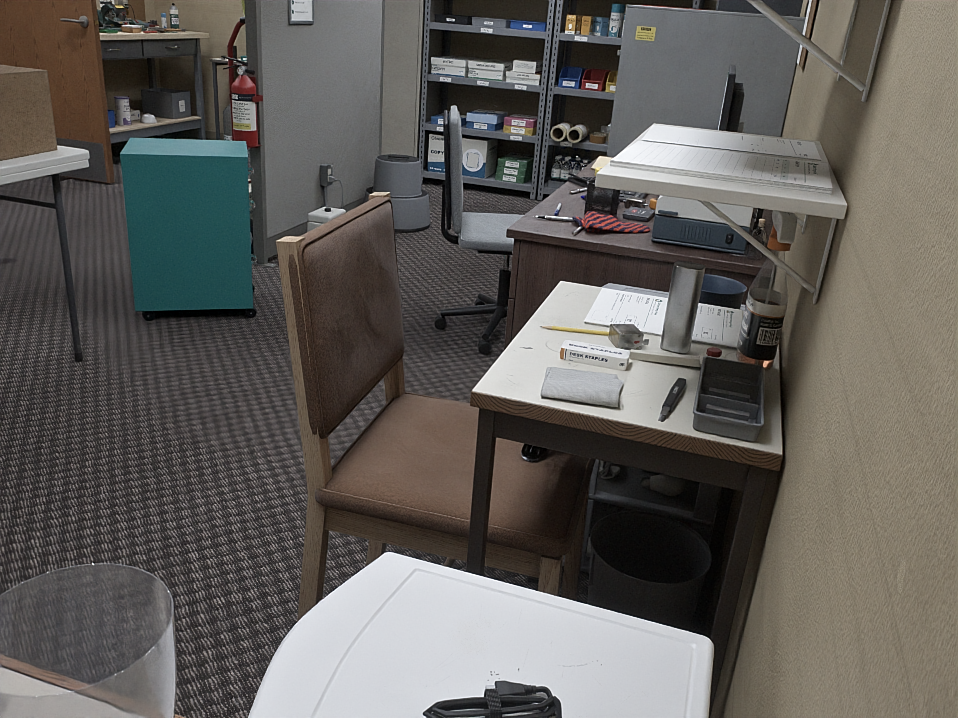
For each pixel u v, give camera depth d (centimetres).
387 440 162.0
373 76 493.7
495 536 140.2
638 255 212.9
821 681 64.3
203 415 267.8
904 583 47.4
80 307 346.2
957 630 37.9
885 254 71.5
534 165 591.6
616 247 213.9
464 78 585.4
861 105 106.4
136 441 249.9
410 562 100.4
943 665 38.8
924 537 45.4
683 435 114.8
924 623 42.7
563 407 119.8
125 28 596.1
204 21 681.9
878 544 54.9
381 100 510.0
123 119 620.6
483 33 616.0
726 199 102.0
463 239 317.2
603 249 215.2
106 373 290.9
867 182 89.2
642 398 124.6
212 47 687.9
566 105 615.7
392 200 486.2
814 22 253.8
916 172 65.5
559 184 594.5
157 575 194.7
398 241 474.4
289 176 422.5
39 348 306.0
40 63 530.4
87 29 512.7
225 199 325.9
